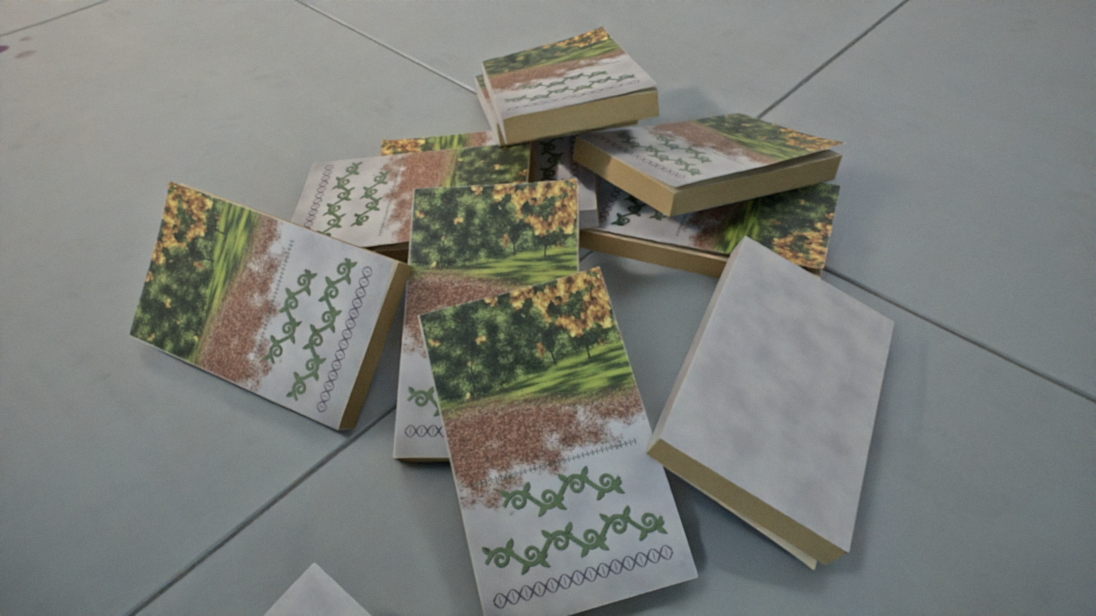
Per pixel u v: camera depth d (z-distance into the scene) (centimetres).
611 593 40.0
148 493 47.5
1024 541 43.2
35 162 70.4
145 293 53.8
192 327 52.4
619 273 58.1
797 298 49.7
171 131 72.9
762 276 49.8
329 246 49.2
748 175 55.7
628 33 81.5
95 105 76.2
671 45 79.5
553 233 49.5
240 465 48.4
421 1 88.1
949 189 62.7
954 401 49.3
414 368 47.8
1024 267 56.7
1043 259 57.1
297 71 79.2
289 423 50.4
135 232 63.6
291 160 69.3
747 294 48.5
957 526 43.8
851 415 45.4
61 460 49.4
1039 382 50.0
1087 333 52.5
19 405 52.4
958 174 63.9
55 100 77.0
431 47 81.4
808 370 46.4
